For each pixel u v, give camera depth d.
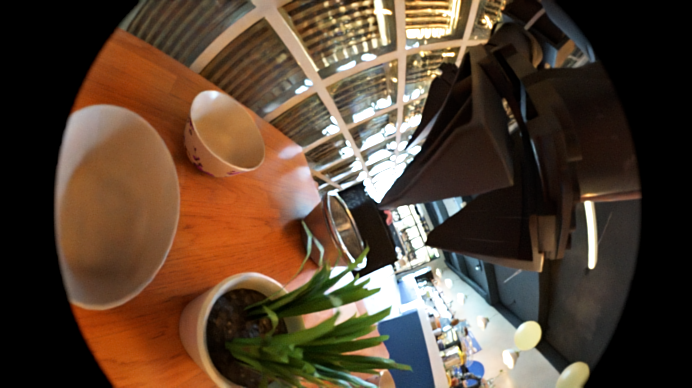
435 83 0.104
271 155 0.272
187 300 0.066
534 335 0.558
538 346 0.927
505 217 0.069
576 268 0.607
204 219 0.110
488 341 2.147
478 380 0.719
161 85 0.063
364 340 0.063
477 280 4.653
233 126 0.149
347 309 0.285
